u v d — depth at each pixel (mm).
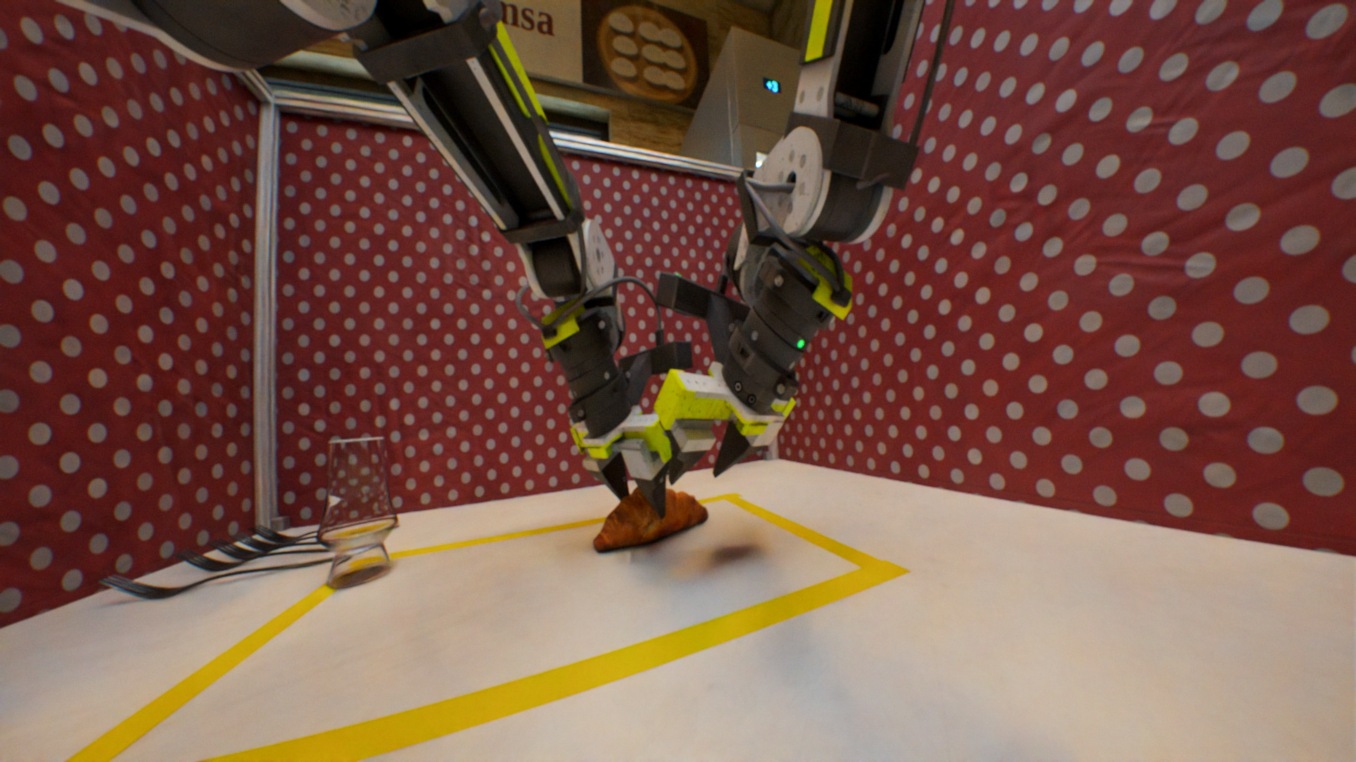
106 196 337
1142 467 304
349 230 603
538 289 329
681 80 1804
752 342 280
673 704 171
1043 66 361
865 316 610
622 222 788
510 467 679
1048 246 366
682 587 287
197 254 442
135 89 363
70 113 303
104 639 236
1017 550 289
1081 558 262
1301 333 222
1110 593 215
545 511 562
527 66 1528
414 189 644
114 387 342
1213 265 261
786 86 1215
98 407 327
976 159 431
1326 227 210
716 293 345
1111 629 184
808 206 213
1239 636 162
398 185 634
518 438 687
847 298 238
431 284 646
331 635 245
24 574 261
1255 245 240
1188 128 269
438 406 640
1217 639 163
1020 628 196
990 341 425
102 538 324
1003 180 404
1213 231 260
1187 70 267
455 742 156
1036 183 374
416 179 646
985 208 424
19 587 257
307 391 570
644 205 809
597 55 1648
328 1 102
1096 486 335
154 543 375
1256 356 242
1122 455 317
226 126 486
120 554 339
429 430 633
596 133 1765
